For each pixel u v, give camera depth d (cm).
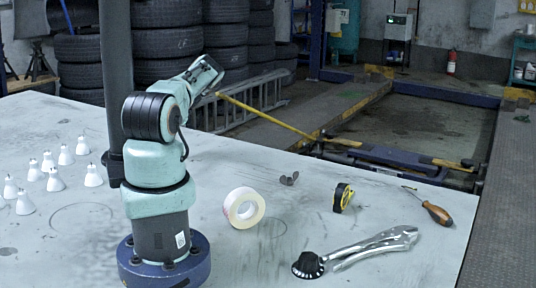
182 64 386.8
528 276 188.0
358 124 456.8
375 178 117.9
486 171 326.2
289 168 122.8
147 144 66.0
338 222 96.1
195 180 113.8
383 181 116.2
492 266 197.7
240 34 451.3
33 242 82.5
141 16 359.4
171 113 65.7
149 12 357.3
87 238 85.8
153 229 69.6
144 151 65.9
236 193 90.3
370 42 798.8
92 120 157.6
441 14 719.0
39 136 140.3
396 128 448.3
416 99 562.9
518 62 675.1
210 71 89.8
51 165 114.4
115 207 98.6
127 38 70.3
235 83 436.1
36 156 124.2
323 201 105.1
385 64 792.4
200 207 100.6
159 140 65.7
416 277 77.4
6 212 92.5
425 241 88.8
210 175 117.0
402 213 100.1
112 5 66.9
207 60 92.4
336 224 95.3
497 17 671.9
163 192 67.1
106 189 106.8
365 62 802.1
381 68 602.7
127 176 68.1
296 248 86.4
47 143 134.5
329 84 623.2
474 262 201.7
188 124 409.9
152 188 67.7
